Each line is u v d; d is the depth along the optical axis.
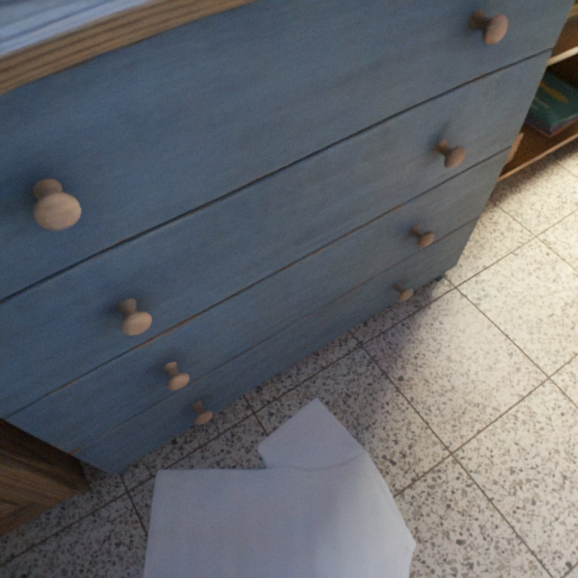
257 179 0.483
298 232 0.592
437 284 1.143
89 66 0.302
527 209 1.270
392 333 1.072
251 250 0.562
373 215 0.671
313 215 0.583
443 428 0.945
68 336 0.491
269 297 0.677
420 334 1.068
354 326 0.985
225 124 0.403
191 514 0.870
